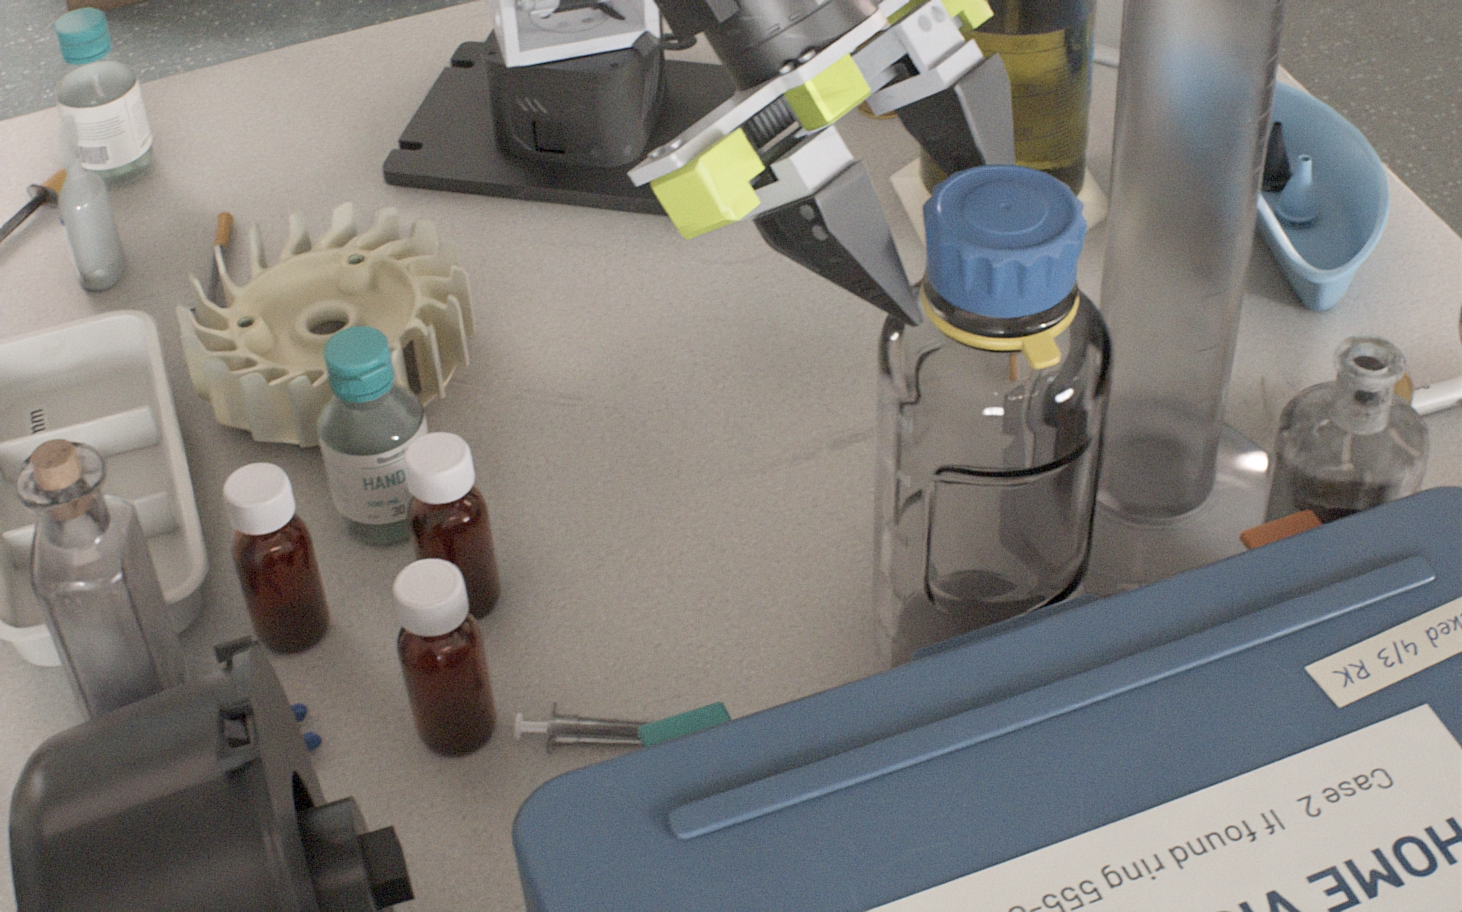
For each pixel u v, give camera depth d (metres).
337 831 0.645
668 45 1.069
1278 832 0.614
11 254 1.058
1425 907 0.591
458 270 0.948
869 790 0.634
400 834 0.780
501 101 1.063
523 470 0.924
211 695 0.627
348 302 0.963
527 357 0.981
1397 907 0.592
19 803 0.609
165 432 0.910
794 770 0.637
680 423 0.943
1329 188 1.046
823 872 0.612
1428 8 2.685
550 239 1.047
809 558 0.879
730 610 0.859
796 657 0.839
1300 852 0.608
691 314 0.999
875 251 0.691
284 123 1.135
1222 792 0.626
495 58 1.050
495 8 1.039
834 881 0.610
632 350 0.982
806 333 0.986
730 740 0.650
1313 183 1.055
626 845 0.622
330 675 0.840
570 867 0.616
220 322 0.953
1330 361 0.959
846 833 0.622
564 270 1.028
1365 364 0.734
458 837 0.778
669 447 0.932
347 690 0.834
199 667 0.845
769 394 0.955
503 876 0.765
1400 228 1.031
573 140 1.069
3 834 0.783
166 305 1.021
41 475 0.728
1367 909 0.592
